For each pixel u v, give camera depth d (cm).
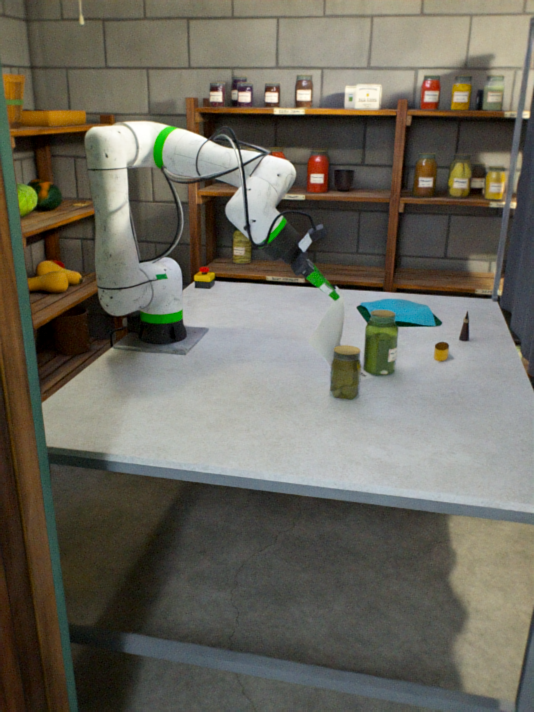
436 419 163.9
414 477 138.4
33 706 113.0
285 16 289.3
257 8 290.0
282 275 298.4
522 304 220.1
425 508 135.9
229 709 174.3
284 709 174.5
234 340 216.6
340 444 151.4
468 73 282.1
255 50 296.1
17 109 253.3
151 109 314.5
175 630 200.1
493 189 269.3
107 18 304.8
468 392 179.5
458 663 189.4
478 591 217.5
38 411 104.1
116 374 188.8
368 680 156.7
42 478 107.6
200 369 192.9
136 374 188.9
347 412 167.1
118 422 160.6
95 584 218.8
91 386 180.7
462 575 224.8
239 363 197.7
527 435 156.5
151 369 192.5
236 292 271.1
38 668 113.7
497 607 210.6
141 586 218.1
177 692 179.1
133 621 203.4
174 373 189.9
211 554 233.8
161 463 144.6
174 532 245.5
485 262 307.5
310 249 322.2
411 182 301.9
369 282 289.2
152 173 325.6
